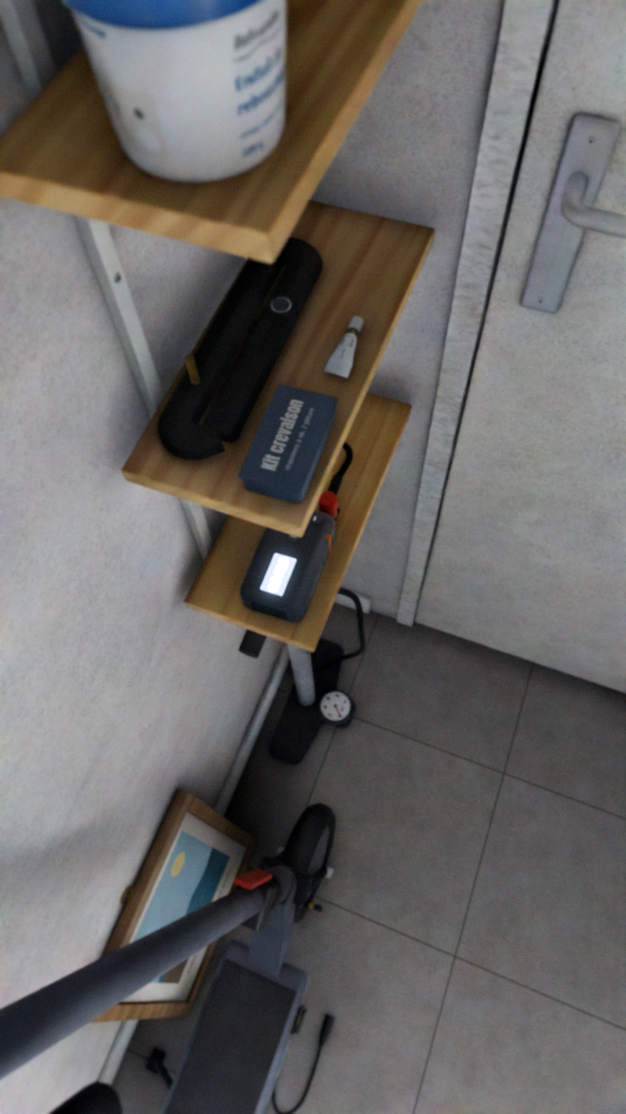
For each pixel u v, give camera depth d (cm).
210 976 127.4
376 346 62.8
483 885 132.2
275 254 33.1
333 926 130.2
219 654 105.7
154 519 70.0
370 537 129.4
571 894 130.9
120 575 66.8
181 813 104.2
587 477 93.9
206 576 82.4
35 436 48.2
